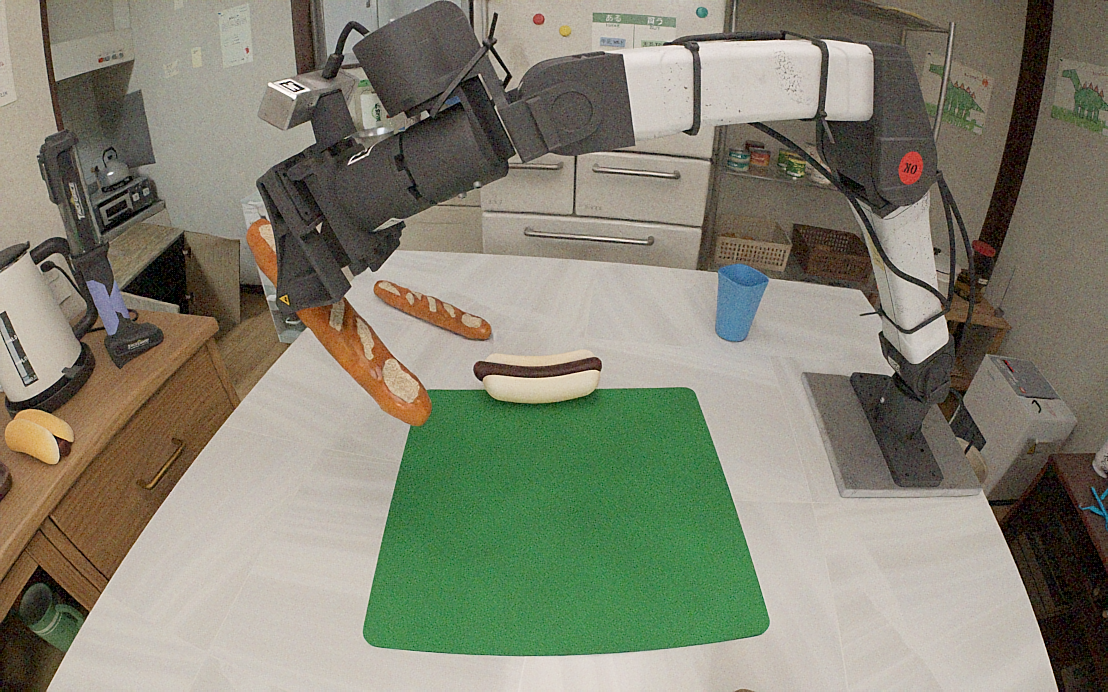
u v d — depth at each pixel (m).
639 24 1.014
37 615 0.387
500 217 1.370
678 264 1.363
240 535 0.413
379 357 0.349
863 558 0.395
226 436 0.525
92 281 0.481
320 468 0.496
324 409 0.575
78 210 0.433
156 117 2.007
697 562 0.407
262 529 0.423
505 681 0.322
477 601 0.377
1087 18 0.799
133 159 2.171
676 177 1.184
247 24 1.698
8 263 0.376
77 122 1.871
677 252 1.343
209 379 0.668
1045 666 0.242
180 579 0.359
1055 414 1.100
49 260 0.589
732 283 0.646
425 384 0.620
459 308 0.774
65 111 1.756
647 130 0.277
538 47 1.084
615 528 0.441
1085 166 1.032
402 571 0.397
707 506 0.459
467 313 0.718
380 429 0.551
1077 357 1.135
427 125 0.282
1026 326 1.455
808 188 1.805
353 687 0.306
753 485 0.483
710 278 0.869
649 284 0.844
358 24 0.269
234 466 0.487
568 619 0.365
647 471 0.499
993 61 1.271
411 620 0.358
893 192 0.297
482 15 1.016
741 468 0.503
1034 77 1.216
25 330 0.411
